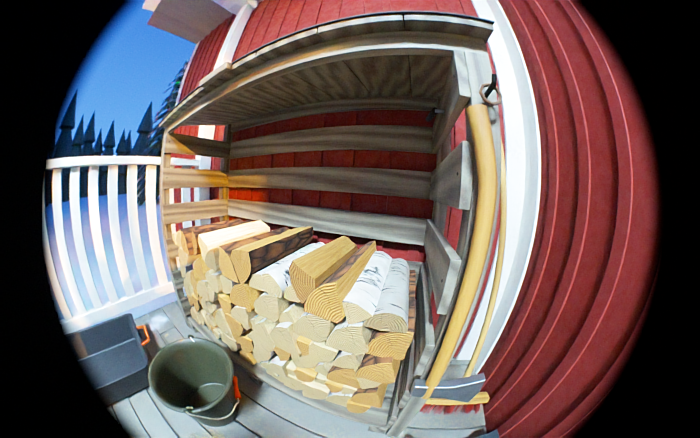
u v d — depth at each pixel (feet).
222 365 1.351
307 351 1.321
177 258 2.706
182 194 2.783
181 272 2.076
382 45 0.728
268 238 1.829
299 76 1.342
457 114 0.870
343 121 2.378
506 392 0.946
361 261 1.613
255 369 1.668
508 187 1.766
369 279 1.431
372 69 1.250
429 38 0.644
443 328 0.812
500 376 1.244
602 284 0.382
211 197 3.447
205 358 1.355
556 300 0.864
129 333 1.079
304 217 2.536
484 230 0.613
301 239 2.130
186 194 2.877
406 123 2.131
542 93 1.018
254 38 2.739
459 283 0.768
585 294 0.546
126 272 1.506
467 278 0.665
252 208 2.846
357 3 1.976
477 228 0.636
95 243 0.904
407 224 2.123
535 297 1.226
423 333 1.011
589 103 0.424
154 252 2.172
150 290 1.962
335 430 1.151
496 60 1.496
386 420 1.166
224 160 2.895
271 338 1.394
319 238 2.695
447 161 1.044
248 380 1.624
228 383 1.005
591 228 0.606
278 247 1.712
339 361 1.249
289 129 2.653
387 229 2.203
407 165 2.201
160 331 1.687
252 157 2.907
